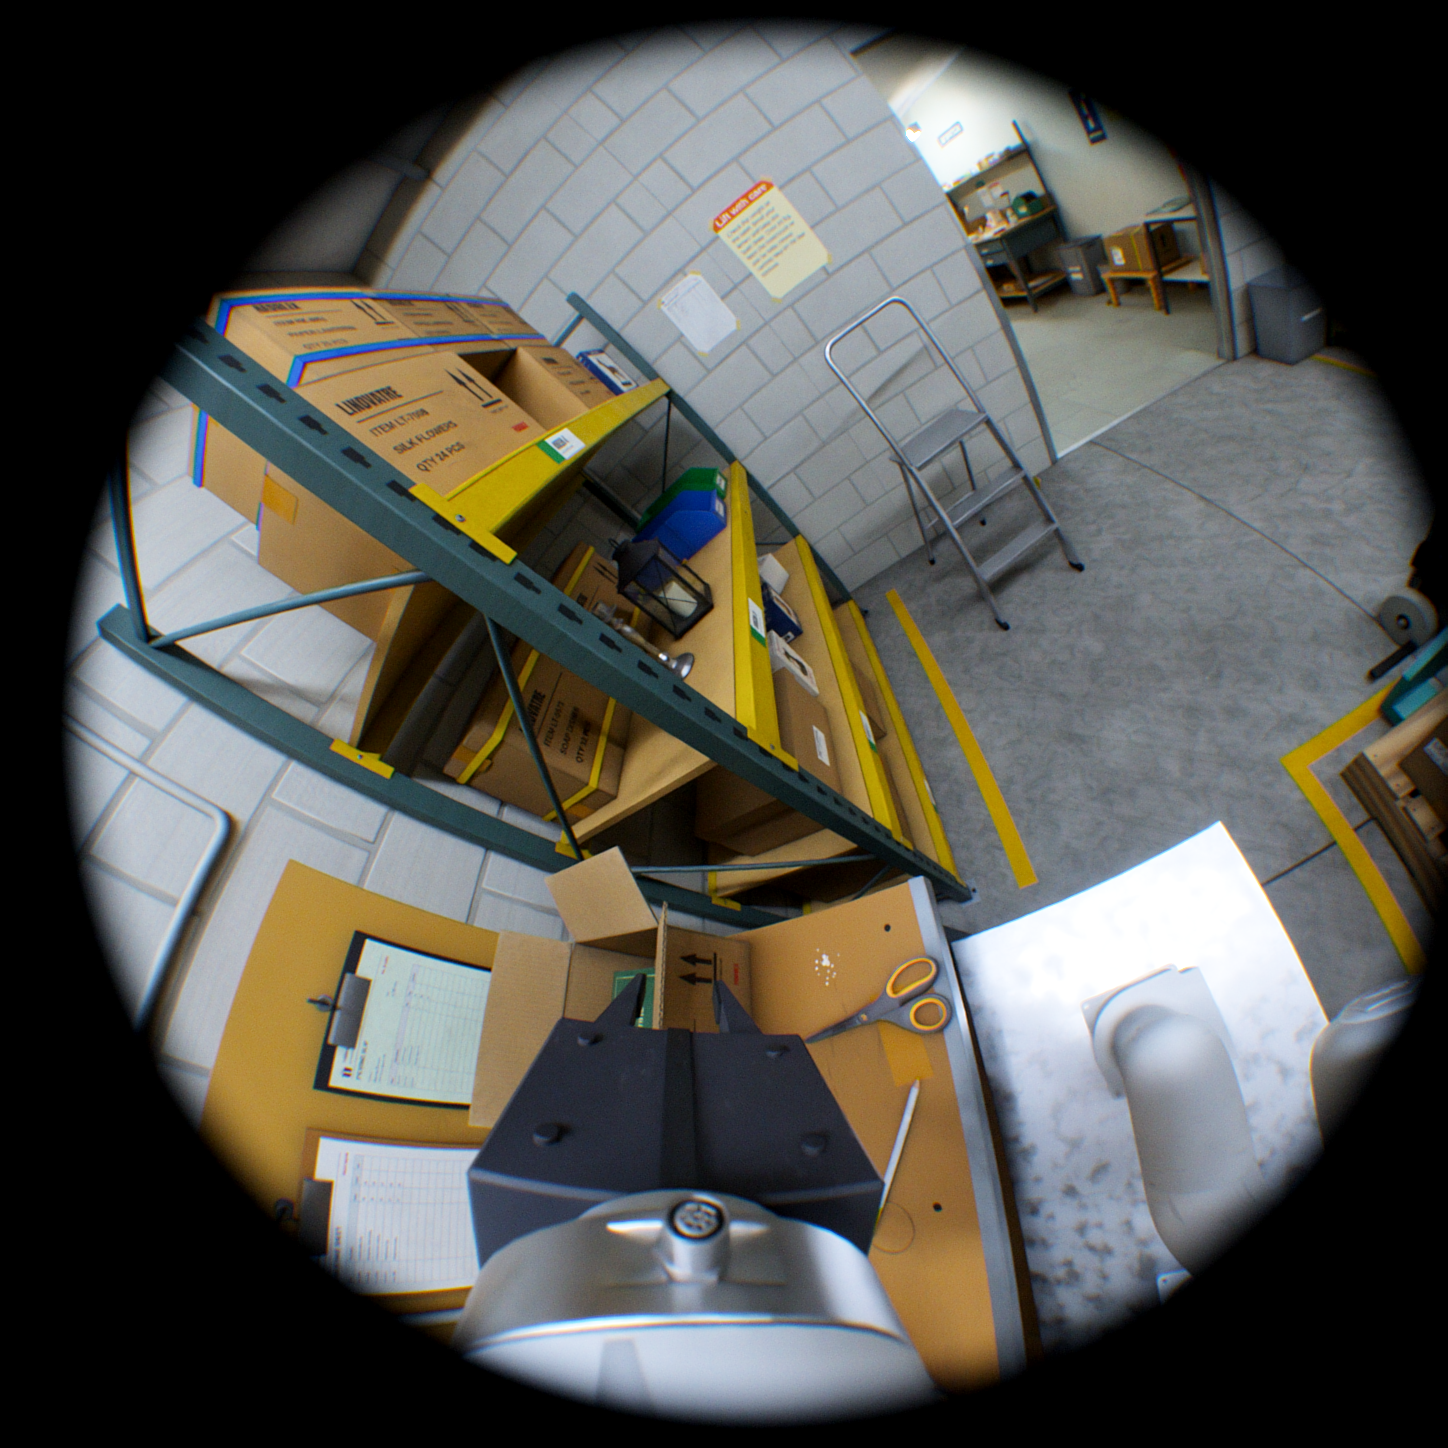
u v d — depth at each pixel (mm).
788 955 543
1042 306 2790
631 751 785
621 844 987
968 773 1413
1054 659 1378
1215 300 1016
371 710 495
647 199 922
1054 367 2195
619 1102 83
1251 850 706
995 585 1725
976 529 1973
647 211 958
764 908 1300
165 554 323
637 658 428
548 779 561
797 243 1096
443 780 692
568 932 760
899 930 466
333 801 504
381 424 335
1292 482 873
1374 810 476
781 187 927
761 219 1019
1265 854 675
